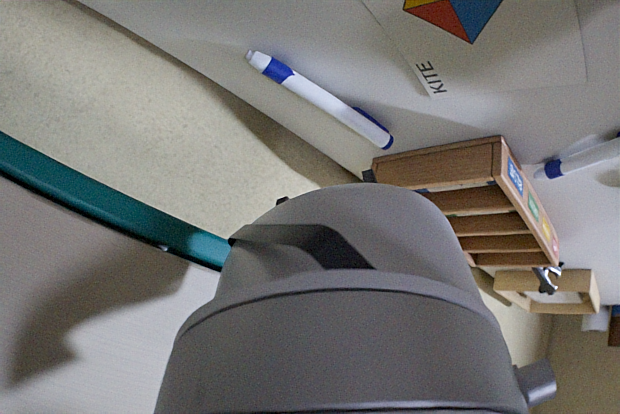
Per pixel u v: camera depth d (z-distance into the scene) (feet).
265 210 1.049
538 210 0.982
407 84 0.731
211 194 0.937
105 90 0.747
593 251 1.250
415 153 0.963
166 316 0.421
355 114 0.837
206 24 0.686
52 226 0.333
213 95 0.952
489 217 1.127
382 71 0.715
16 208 0.304
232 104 0.992
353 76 0.755
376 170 1.052
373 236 0.268
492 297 2.171
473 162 0.815
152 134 0.833
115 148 0.767
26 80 0.605
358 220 0.285
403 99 0.783
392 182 0.984
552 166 0.781
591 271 1.452
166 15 0.671
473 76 0.634
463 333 0.166
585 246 1.229
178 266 0.438
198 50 0.778
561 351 3.407
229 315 0.182
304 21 0.631
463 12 0.500
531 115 0.683
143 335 0.397
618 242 1.091
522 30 0.484
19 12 0.567
